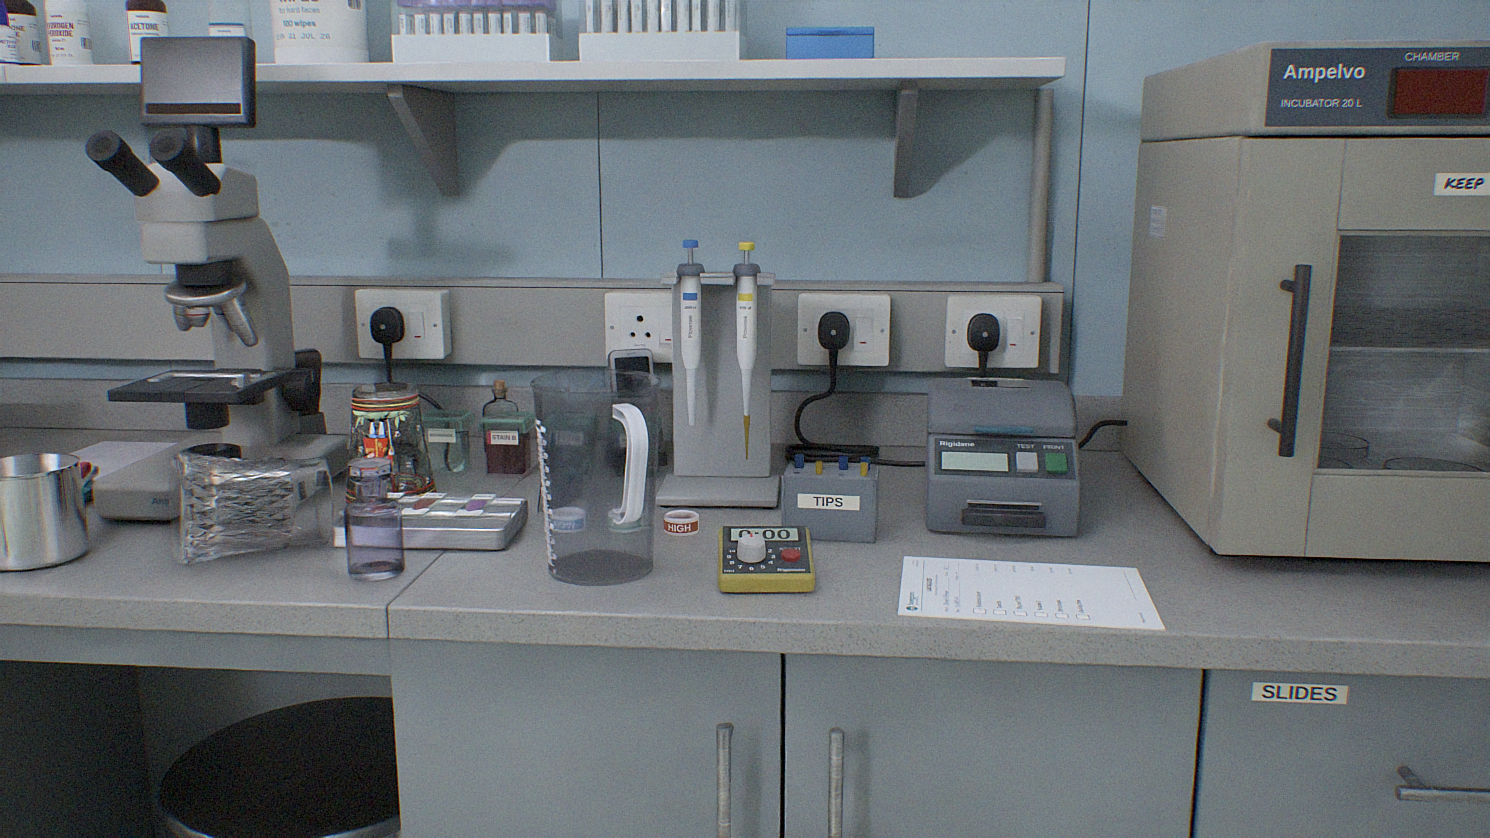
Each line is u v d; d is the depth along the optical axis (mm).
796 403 1564
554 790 1069
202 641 1093
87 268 1634
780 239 1540
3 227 1633
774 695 1031
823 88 1452
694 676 1034
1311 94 986
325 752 1378
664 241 1554
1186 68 1198
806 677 1025
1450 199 993
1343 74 981
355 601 1014
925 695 1018
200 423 1259
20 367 1673
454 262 1586
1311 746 996
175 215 1205
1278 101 989
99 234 1623
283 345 1382
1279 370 1034
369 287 1550
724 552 1062
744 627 978
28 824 1485
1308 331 1025
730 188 1533
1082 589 1038
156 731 1722
